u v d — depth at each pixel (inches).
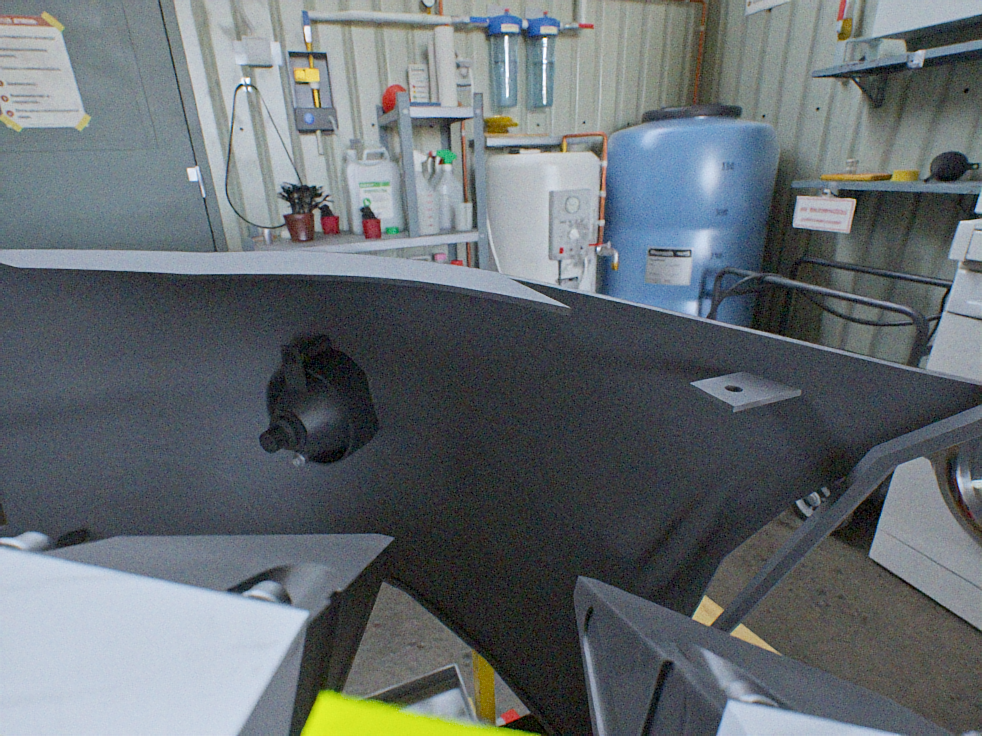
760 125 70.08
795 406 7.58
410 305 15.64
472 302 13.60
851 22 66.22
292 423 16.97
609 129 89.21
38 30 59.48
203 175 69.88
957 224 60.52
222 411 20.64
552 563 14.10
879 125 66.56
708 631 3.33
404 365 17.04
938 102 60.64
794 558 7.83
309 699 2.44
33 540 2.26
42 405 19.38
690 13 87.86
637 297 79.42
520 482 14.25
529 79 81.43
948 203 61.06
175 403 20.35
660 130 70.83
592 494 12.06
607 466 11.57
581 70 83.97
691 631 3.23
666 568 10.48
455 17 71.52
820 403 7.25
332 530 21.21
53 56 60.68
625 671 2.99
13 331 18.50
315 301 18.08
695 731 2.13
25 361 18.96
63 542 20.21
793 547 7.78
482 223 70.24
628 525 11.23
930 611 49.67
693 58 90.48
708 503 9.39
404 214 81.41
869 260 70.43
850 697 2.52
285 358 17.01
